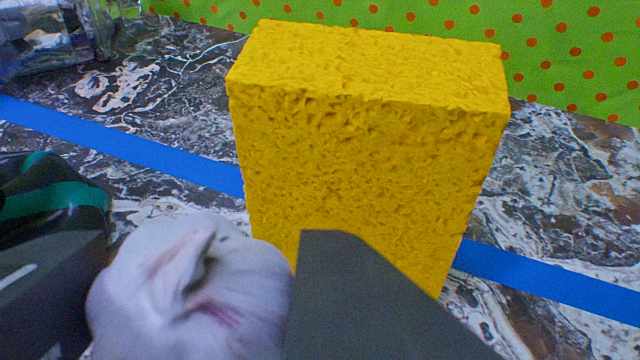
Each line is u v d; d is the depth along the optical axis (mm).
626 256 379
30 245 109
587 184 436
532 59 491
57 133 476
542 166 452
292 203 279
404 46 244
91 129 481
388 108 215
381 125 223
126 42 602
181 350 93
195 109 506
